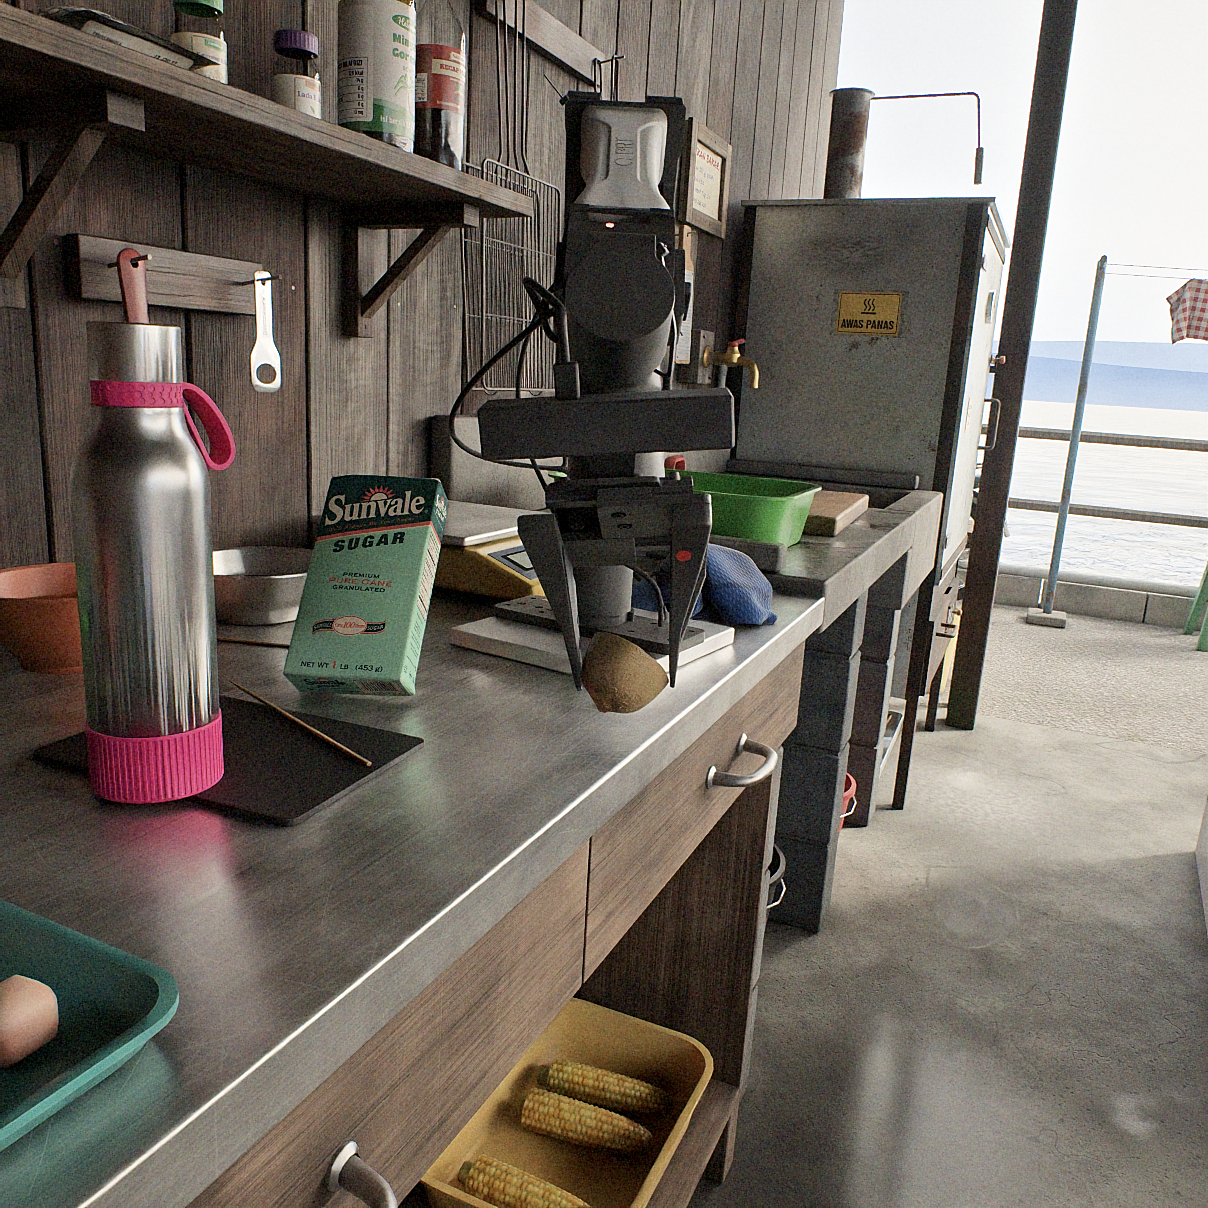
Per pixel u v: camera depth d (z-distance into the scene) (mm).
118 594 505
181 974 395
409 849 509
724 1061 1314
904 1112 1470
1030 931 1993
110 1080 334
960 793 2672
